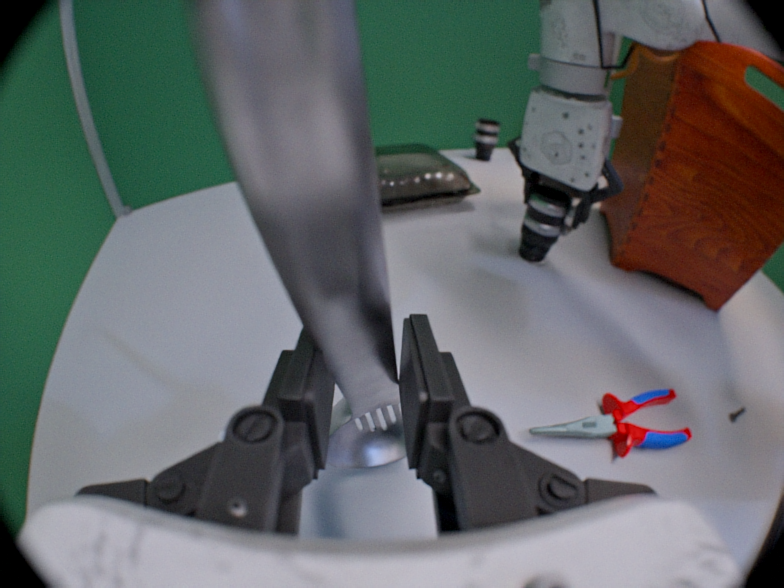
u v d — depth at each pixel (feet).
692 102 0.704
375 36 1.666
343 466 0.569
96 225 1.352
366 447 0.638
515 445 0.193
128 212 1.652
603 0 0.461
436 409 0.206
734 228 0.880
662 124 0.846
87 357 0.848
